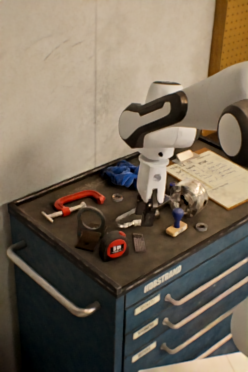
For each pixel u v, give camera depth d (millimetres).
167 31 1916
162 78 1994
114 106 1892
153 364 1672
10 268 1873
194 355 1827
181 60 2022
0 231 1779
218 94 1040
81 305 1557
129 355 1560
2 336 1980
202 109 1094
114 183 1770
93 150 1909
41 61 1624
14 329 2006
